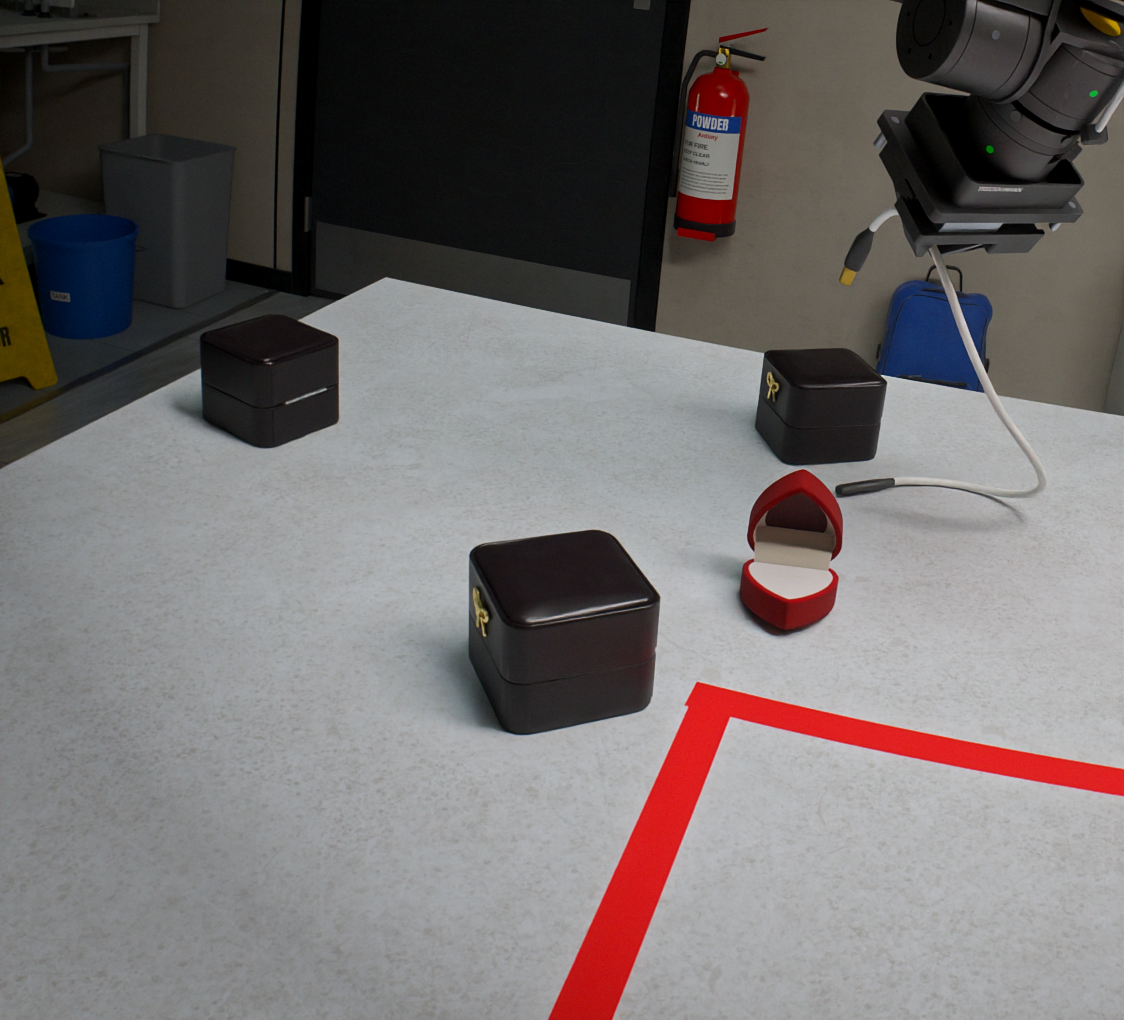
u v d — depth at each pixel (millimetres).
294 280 3014
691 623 513
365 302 861
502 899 331
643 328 2902
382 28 2836
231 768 361
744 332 2880
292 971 285
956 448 759
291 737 384
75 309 2433
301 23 2851
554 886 341
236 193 2994
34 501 496
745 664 487
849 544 610
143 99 2927
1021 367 2808
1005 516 668
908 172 557
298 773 367
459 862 343
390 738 396
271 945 292
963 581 586
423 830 354
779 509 561
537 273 2920
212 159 2787
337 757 380
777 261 2829
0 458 1872
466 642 467
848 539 616
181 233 2715
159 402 628
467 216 2914
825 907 351
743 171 2792
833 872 368
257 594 467
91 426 582
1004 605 567
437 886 330
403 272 2973
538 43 2791
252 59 2902
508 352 810
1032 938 346
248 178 2979
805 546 553
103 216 2625
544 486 621
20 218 2721
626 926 329
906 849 384
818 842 382
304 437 624
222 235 2898
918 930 345
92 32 2673
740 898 350
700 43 2738
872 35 2683
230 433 608
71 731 357
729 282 2857
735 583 554
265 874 318
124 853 311
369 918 311
